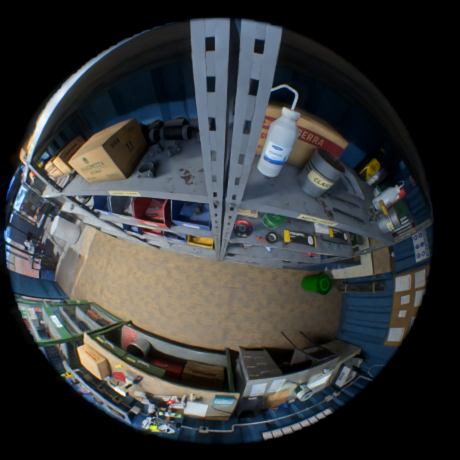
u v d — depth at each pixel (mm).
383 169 248
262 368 757
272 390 487
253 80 221
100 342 569
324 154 227
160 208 637
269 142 219
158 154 343
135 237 1149
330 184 224
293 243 580
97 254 1702
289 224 623
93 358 337
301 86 192
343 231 613
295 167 328
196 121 358
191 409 308
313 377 475
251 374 675
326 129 180
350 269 1077
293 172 316
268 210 282
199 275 1660
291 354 1146
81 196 696
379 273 605
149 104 318
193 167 310
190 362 980
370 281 943
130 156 282
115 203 582
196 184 285
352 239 809
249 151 145
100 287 1475
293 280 1626
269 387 514
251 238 589
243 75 55
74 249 1694
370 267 749
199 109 97
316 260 890
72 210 662
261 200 269
